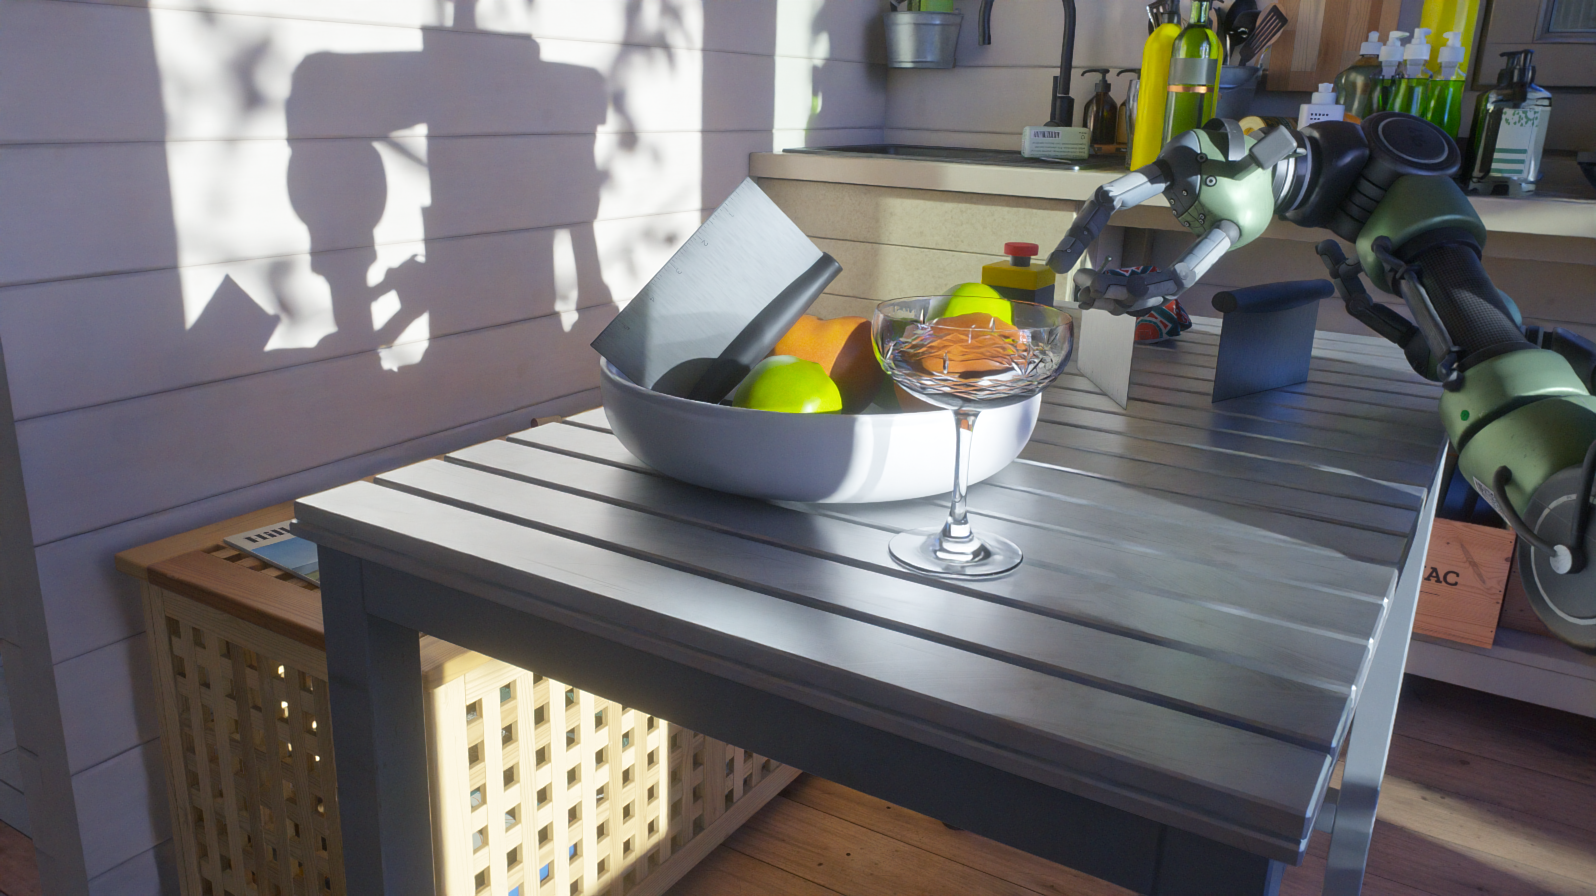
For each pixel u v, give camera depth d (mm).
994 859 1665
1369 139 830
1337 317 2378
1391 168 819
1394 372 1155
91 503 1346
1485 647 1939
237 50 1400
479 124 1736
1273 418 970
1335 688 528
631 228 2071
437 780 1145
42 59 1222
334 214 1553
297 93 1476
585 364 2029
